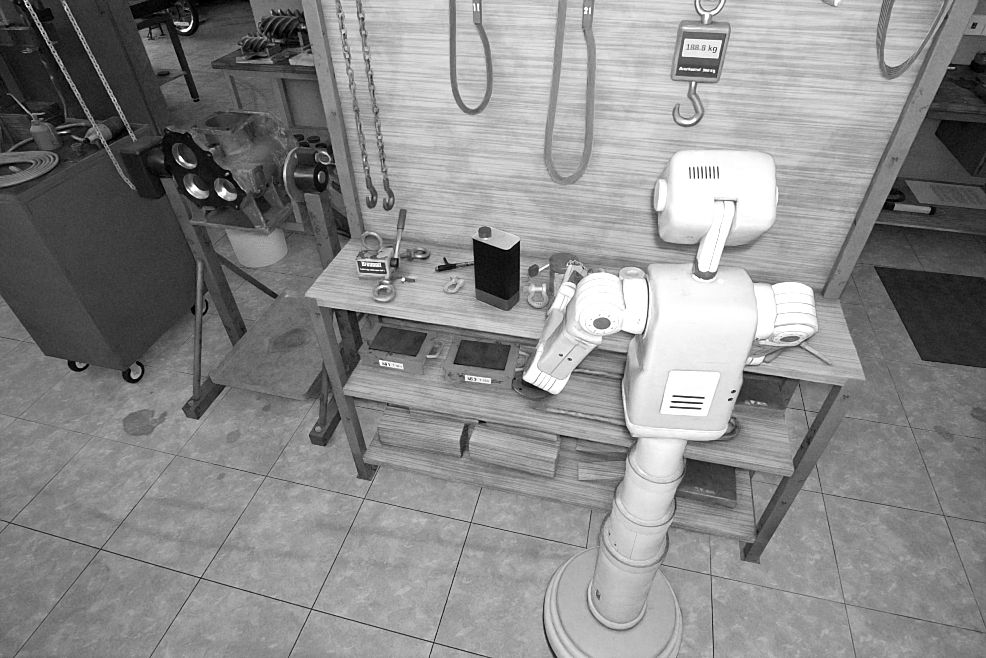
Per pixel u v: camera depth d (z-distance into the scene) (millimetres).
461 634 1660
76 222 2031
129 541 1900
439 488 2042
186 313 2843
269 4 3734
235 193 1841
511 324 1413
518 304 1474
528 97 1351
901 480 2027
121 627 1685
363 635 1662
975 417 2240
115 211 2184
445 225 1651
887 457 2104
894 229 3336
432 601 1735
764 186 775
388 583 1780
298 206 1920
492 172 1503
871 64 1134
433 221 1652
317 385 2445
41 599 1751
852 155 1254
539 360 1051
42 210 1902
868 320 2707
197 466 2132
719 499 1794
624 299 896
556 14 1220
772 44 1156
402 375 1786
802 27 1123
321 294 1522
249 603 1737
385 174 1531
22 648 1640
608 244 1557
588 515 1949
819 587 1742
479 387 1740
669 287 859
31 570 1824
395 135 1503
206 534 1917
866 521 1908
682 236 828
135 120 4580
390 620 1694
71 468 2131
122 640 1657
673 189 791
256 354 2408
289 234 3409
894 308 2773
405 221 1677
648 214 1470
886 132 1207
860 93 1172
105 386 2461
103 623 1694
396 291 1526
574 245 1586
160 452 2184
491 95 1370
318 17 1329
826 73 1164
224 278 2334
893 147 1202
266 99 5286
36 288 2113
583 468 1923
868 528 1888
